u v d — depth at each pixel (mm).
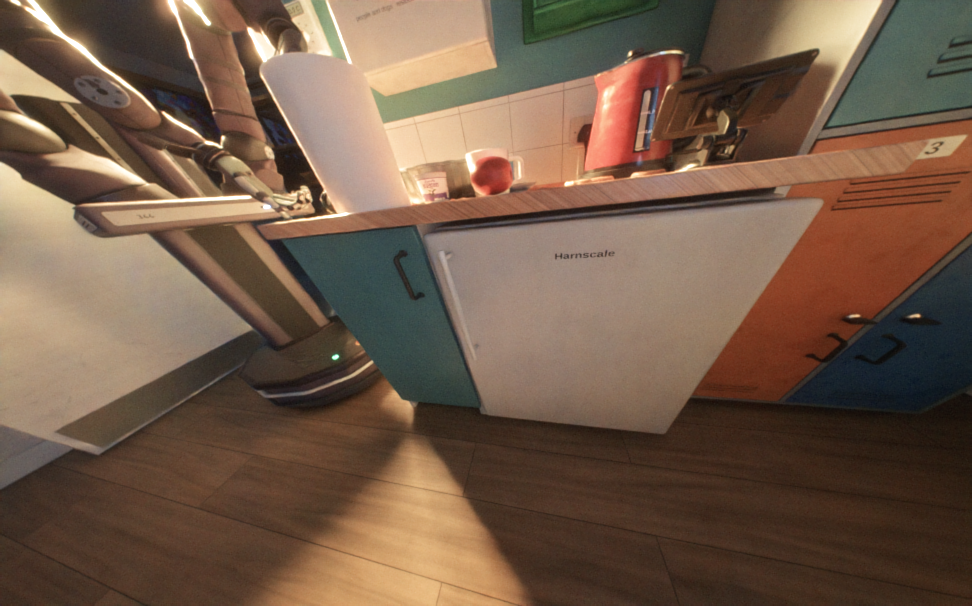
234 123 669
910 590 407
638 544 496
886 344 516
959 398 696
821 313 498
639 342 462
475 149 754
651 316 418
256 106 1866
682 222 314
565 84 622
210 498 682
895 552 447
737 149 275
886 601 400
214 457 805
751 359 609
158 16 2261
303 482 693
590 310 434
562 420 718
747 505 533
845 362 564
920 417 661
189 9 504
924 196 355
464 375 664
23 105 537
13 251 748
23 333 753
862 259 422
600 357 509
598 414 658
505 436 752
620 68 379
